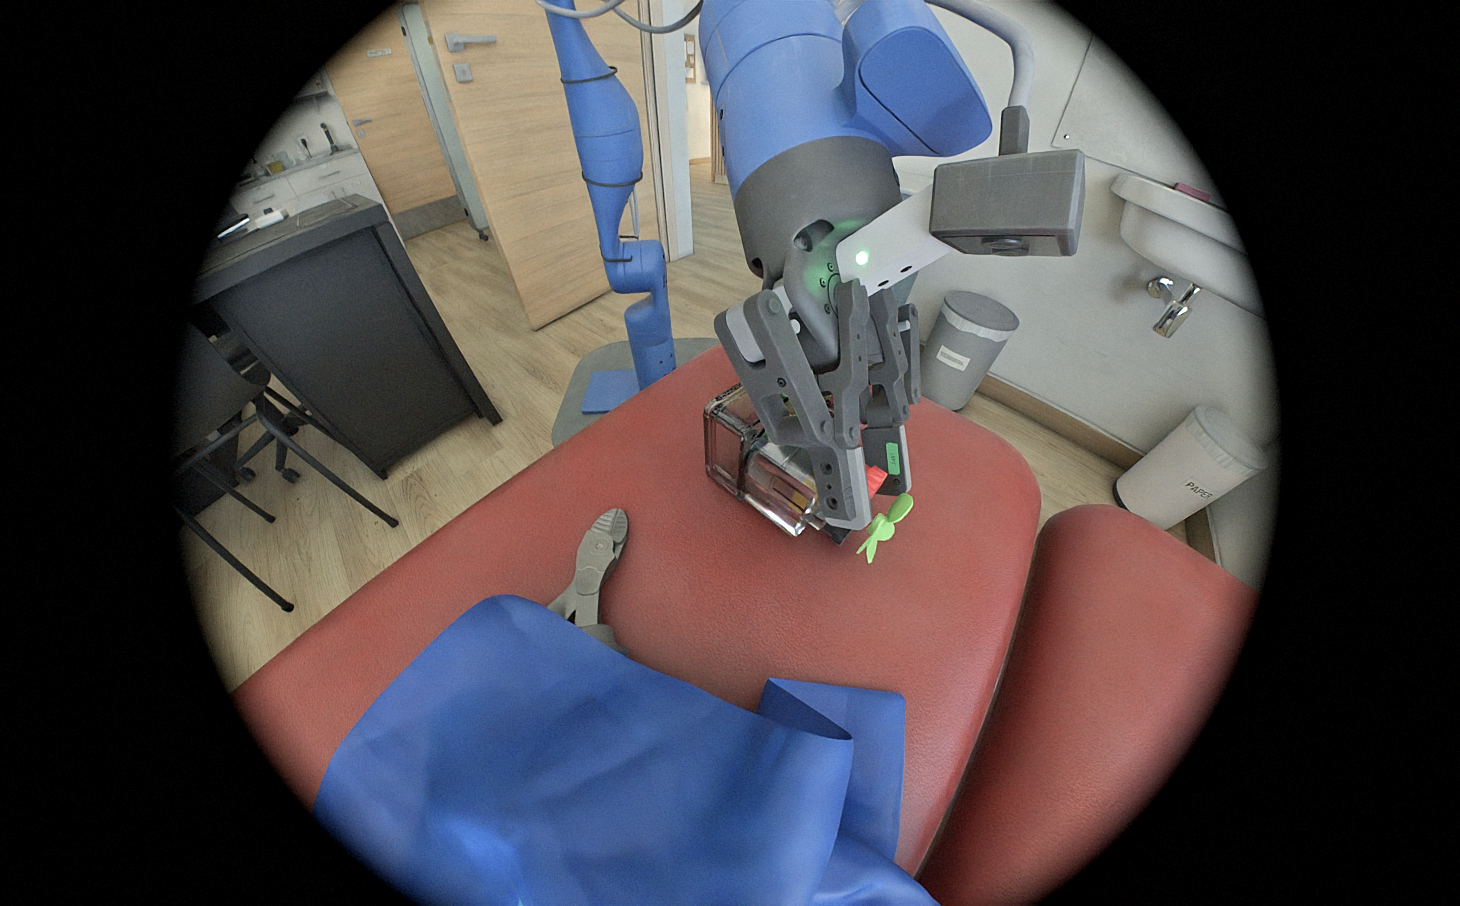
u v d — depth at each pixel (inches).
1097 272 32.68
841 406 5.30
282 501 35.46
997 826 4.64
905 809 4.61
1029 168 2.91
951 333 40.38
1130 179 20.45
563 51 11.57
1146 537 7.67
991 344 38.33
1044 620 7.44
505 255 49.89
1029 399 46.57
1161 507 31.98
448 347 35.15
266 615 26.05
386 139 89.80
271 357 24.12
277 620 25.95
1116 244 29.78
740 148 4.98
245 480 36.31
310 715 4.74
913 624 6.56
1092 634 6.41
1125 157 24.60
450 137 78.14
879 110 3.93
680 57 54.90
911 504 6.13
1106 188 27.53
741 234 5.85
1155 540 7.59
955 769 5.20
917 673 5.96
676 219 77.68
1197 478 27.72
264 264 19.08
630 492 8.56
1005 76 27.37
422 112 93.04
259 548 30.82
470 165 39.80
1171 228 18.47
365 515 35.08
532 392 49.80
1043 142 29.05
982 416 47.97
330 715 4.81
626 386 31.93
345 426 32.46
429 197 110.97
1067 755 4.93
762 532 7.90
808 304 4.97
